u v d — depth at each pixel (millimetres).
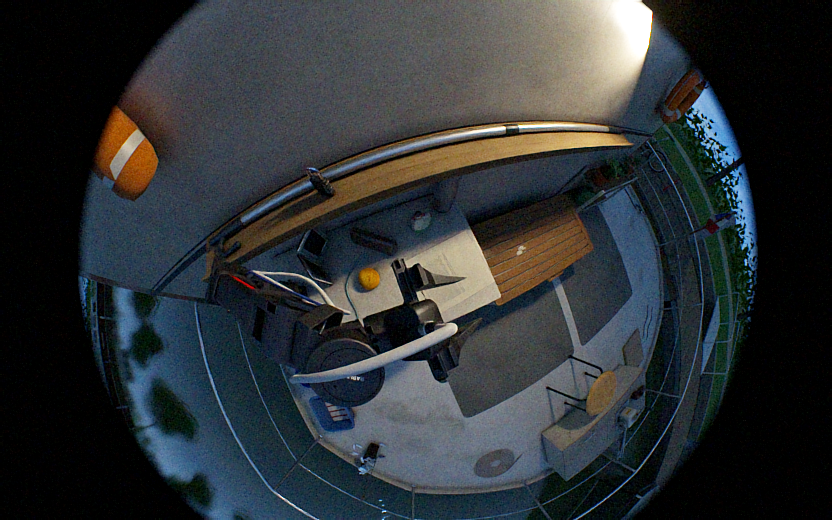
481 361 1272
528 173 879
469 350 1295
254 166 313
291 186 418
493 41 217
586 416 911
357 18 137
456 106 387
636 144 830
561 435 895
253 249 356
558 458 766
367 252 707
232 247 361
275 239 368
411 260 698
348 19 134
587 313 1338
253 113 209
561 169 953
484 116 441
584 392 1140
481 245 1053
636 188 1777
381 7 128
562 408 1119
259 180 355
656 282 1385
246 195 368
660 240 1556
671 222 1658
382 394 1208
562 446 776
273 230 388
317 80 220
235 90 149
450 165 428
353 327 184
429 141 416
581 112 462
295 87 212
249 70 135
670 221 1662
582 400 804
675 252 1502
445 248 710
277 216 397
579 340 1280
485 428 1119
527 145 457
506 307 1371
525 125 444
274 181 385
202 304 673
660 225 1618
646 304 1321
